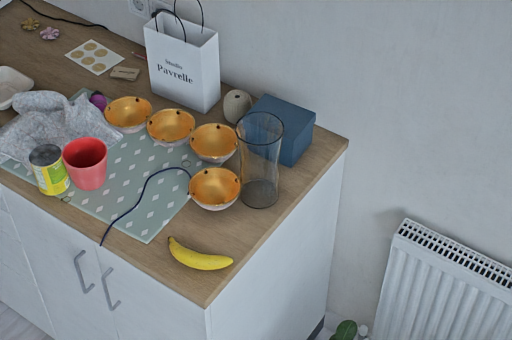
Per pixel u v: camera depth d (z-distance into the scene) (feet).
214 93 6.362
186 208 5.589
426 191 5.984
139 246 5.327
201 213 5.554
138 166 5.901
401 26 5.124
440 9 4.852
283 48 5.956
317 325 7.975
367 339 7.519
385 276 6.504
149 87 6.617
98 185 5.694
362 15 5.269
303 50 5.835
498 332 6.021
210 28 6.340
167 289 5.220
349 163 6.338
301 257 6.424
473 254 5.918
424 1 4.888
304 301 7.117
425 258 5.993
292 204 5.635
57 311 7.090
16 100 6.254
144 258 5.250
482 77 4.983
